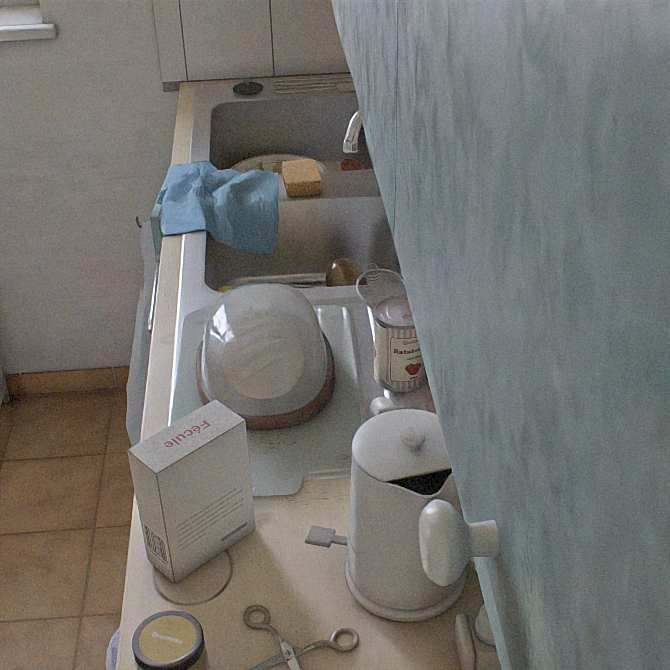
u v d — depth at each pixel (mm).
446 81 451
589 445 274
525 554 358
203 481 1087
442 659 1036
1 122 2366
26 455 2604
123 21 2256
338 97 2252
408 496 975
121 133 2406
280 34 2294
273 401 1337
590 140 256
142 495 1082
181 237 1755
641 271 226
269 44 2305
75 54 2289
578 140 266
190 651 944
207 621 1082
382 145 715
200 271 1657
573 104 268
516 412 358
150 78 2336
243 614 1089
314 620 1080
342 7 973
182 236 1757
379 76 708
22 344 2723
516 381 355
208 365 1403
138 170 2464
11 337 2707
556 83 282
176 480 1055
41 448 2625
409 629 1068
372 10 723
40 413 2741
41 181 2459
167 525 1074
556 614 320
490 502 415
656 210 215
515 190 338
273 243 1887
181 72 2325
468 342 440
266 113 2257
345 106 2263
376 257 1920
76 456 2598
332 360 1412
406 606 1062
